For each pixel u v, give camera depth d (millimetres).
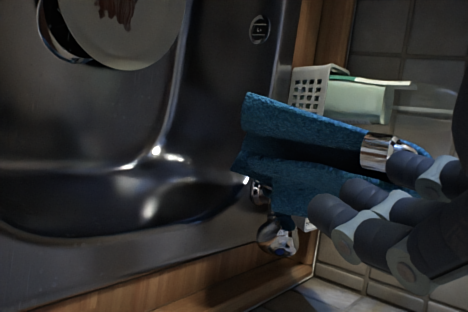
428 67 557
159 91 593
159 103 596
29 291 308
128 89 551
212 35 586
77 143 501
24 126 447
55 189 445
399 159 146
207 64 589
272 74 540
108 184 504
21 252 298
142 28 546
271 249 464
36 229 313
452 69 541
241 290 498
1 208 330
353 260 124
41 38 450
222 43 578
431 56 557
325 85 537
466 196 83
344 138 304
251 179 529
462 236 82
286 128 324
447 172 131
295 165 335
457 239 84
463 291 525
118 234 369
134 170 558
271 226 467
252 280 533
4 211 323
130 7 526
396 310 558
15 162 442
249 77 555
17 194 401
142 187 518
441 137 545
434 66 553
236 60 566
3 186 410
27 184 435
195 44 599
